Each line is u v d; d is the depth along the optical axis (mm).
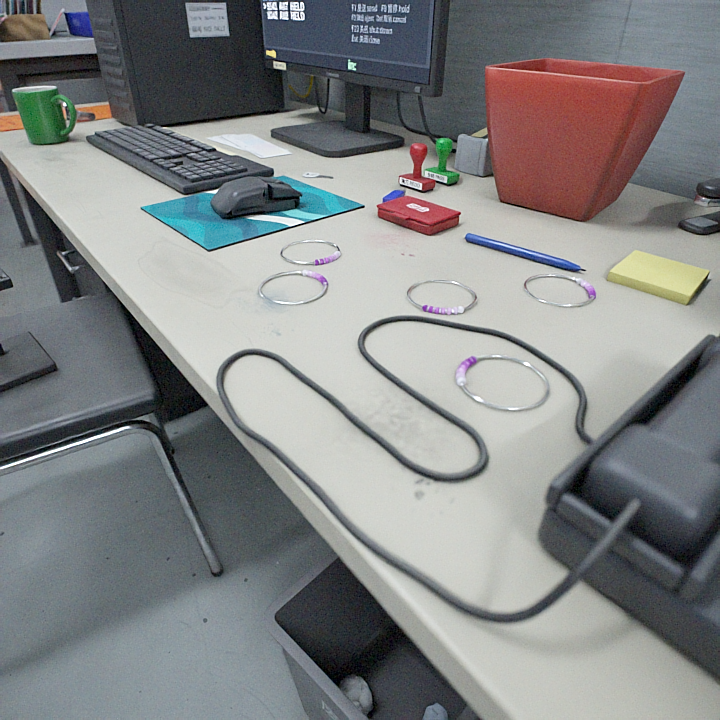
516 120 629
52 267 1470
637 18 737
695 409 246
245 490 1256
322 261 543
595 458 252
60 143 1005
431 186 750
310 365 396
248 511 1205
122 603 1015
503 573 253
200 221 640
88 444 773
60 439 748
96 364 849
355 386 375
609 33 774
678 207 714
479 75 977
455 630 230
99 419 763
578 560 241
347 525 271
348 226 637
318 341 423
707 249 591
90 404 765
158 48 1037
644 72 669
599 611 237
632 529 222
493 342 424
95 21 1048
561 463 314
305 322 448
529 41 876
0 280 667
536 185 664
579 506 230
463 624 232
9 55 1289
